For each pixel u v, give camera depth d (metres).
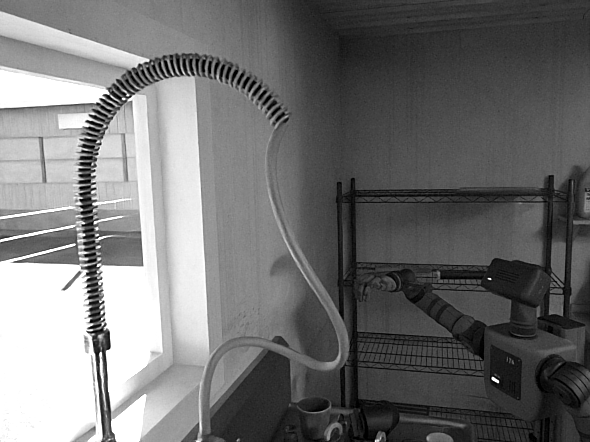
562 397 1.288
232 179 1.367
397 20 2.498
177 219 1.196
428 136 2.763
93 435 0.930
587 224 2.623
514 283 1.381
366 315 2.982
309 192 2.187
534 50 2.580
